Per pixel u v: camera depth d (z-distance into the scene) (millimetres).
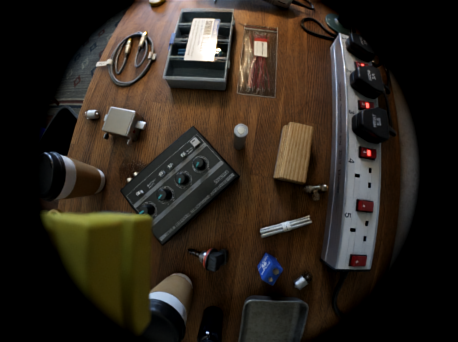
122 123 258
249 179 271
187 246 259
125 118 259
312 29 310
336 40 273
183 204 236
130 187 241
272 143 278
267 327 227
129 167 278
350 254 211
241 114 286
